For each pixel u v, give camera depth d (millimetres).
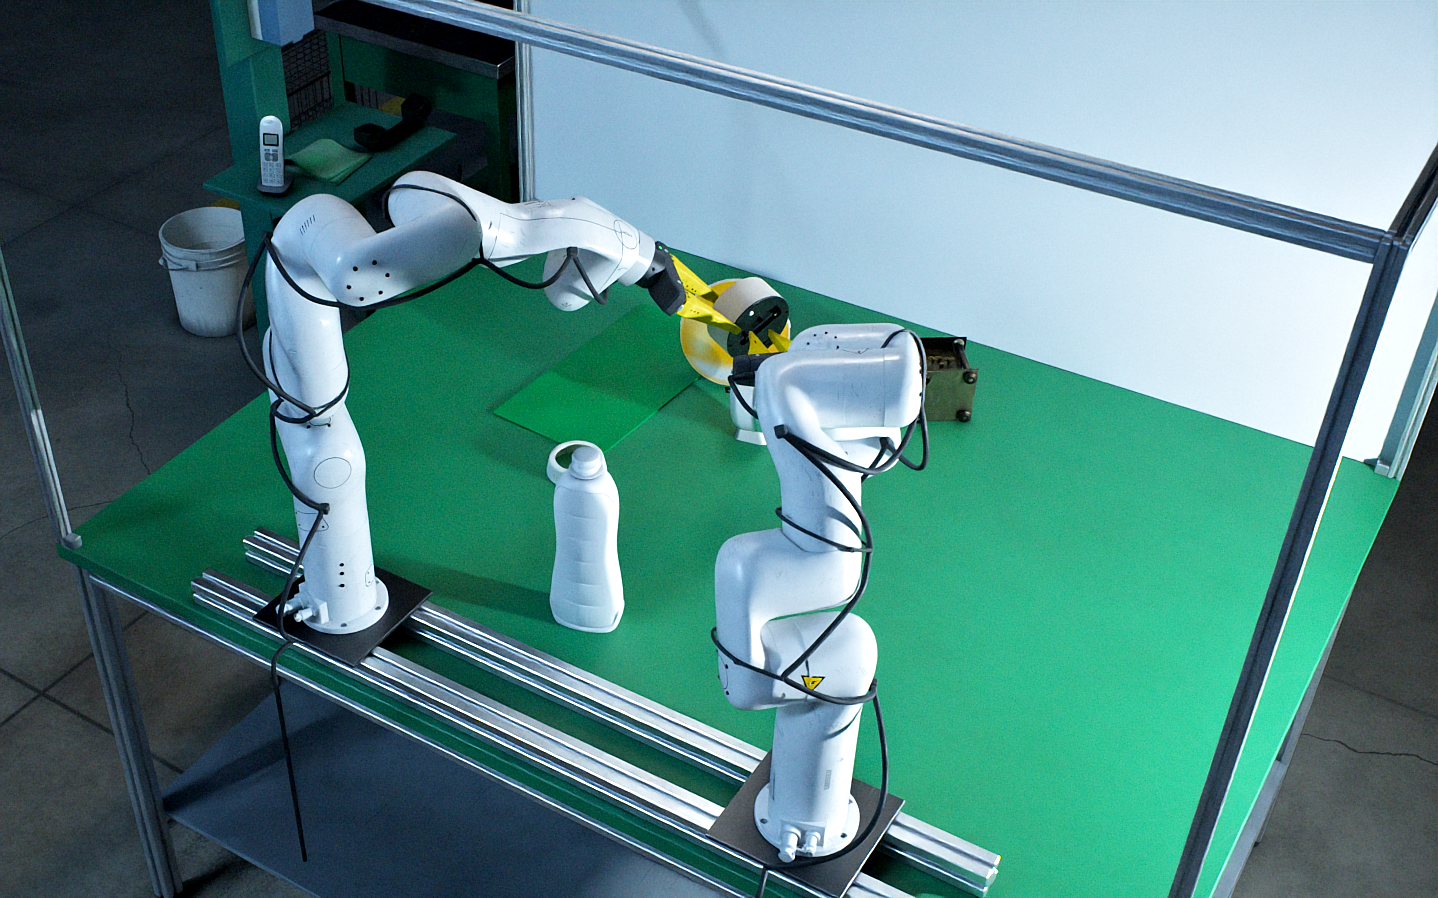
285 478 2193
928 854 2034
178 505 2633
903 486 2647
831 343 1907
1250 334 2671
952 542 2540
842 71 2823
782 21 2836
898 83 2778
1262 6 2398
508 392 2860
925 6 2680
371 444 2750
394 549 2544
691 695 2297
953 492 2634
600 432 2762
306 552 2279
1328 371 2632
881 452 2096
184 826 3236
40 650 3621
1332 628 2385
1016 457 2702
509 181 4085
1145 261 2704
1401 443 2607
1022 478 2660
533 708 2281
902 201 2892
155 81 5830
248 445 2753
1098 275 2762
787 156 2973
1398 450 2616
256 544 2493
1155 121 2572
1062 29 2576
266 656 2400
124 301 4717
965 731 2239
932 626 2397
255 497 2646
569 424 2780
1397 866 3125
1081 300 2804
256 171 3674
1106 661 2338
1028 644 2366
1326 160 2462
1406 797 3255
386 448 2742
